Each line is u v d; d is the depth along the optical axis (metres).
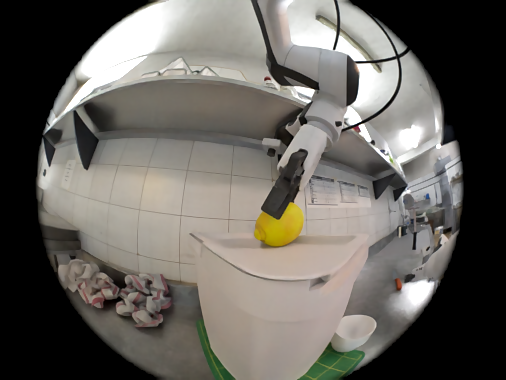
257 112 0.448
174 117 0.442
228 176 0.579
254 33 0.732
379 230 0.881
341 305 0.075
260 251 0.161
